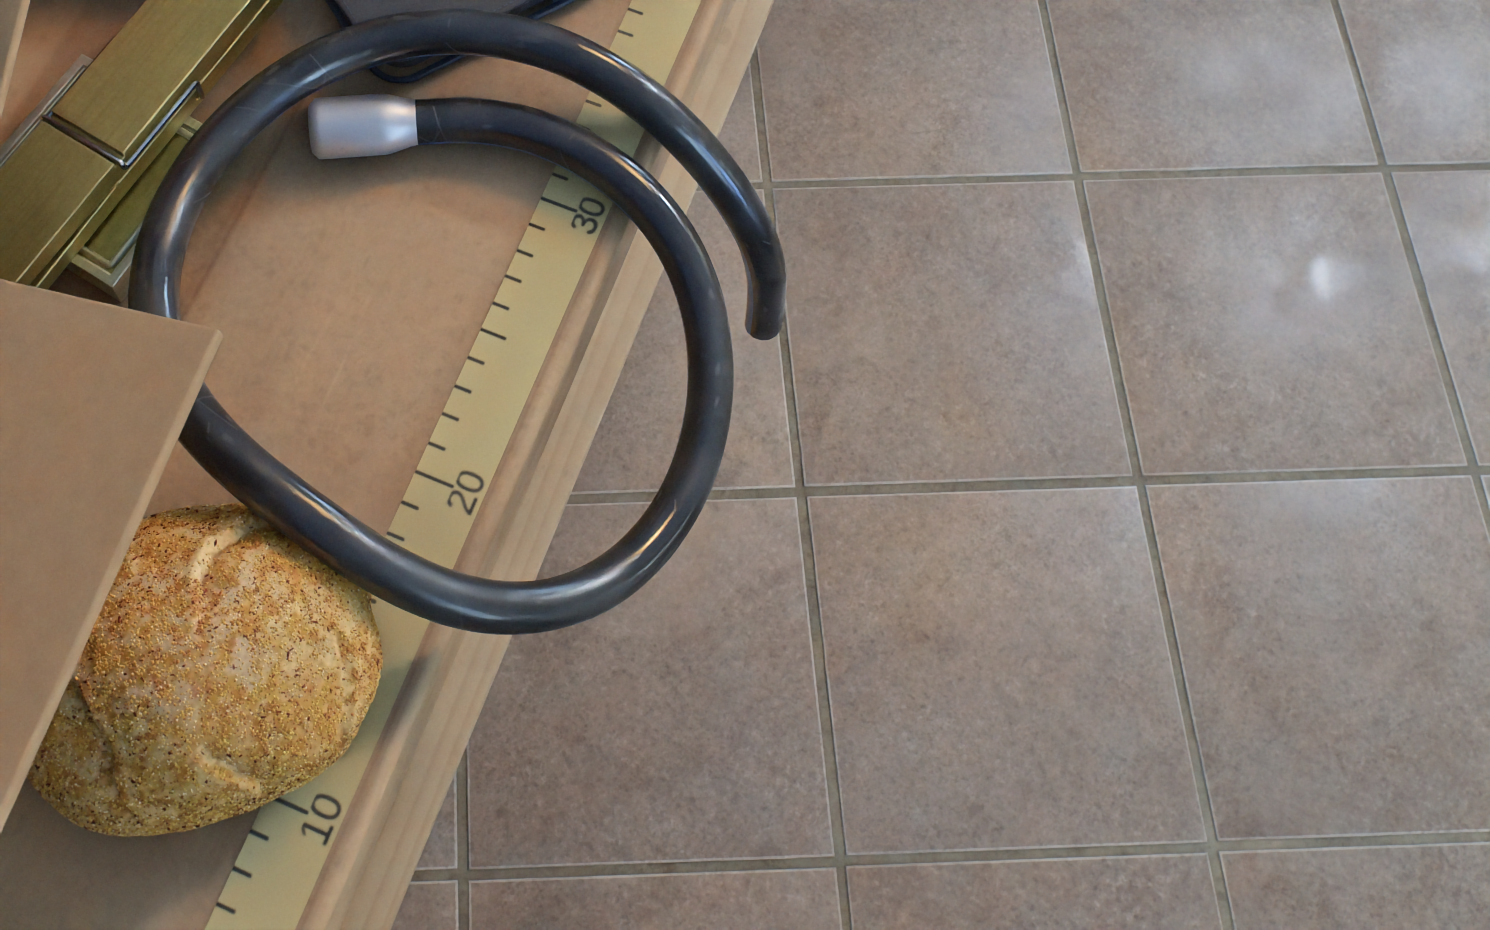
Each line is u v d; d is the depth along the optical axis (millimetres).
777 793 1250
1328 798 1252
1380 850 1236
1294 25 1563
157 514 414
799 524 1345
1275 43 1554
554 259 481
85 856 408
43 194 454
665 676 1288
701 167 497
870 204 1474
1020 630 1306
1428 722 1278
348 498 449
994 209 1473
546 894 1216
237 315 473
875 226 1464
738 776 1255
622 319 1249
